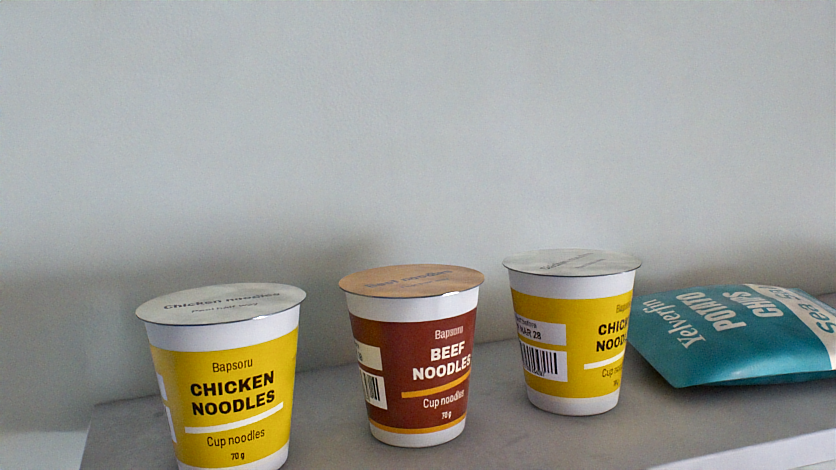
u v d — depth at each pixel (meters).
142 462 0.472
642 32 0.703
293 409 0.544
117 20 0.550
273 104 0.595
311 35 0.598
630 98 0.708
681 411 0.519
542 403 0.523
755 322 0.574
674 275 0.752
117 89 0.555
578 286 0.487
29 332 0.556
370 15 0.612
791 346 0.553
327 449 0.478
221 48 0.576
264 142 0.596
